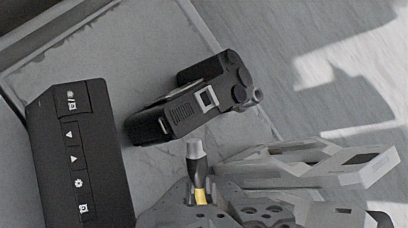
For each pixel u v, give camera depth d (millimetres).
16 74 288
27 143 280
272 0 419
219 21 486
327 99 441
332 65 413
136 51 350
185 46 381
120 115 325
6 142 273
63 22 334
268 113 516
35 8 476
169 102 270
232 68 311
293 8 407
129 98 333
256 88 353
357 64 393
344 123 443
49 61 304
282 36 435
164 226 148
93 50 327
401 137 405
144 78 347
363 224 237
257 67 485
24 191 270
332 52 405
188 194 207
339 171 261
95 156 218
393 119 400
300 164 294
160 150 336
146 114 288
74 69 314
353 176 249
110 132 225
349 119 436
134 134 310
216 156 366
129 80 338
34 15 508
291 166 294
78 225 212
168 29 376
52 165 240
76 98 222
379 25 358
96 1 356
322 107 452
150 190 321
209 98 291
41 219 271
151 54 358
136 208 311
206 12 492
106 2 362
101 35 335
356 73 399
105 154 221
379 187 460
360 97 411
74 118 219
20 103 284
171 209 156
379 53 372
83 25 328
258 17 443
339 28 385
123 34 347
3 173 266
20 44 309
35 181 276
